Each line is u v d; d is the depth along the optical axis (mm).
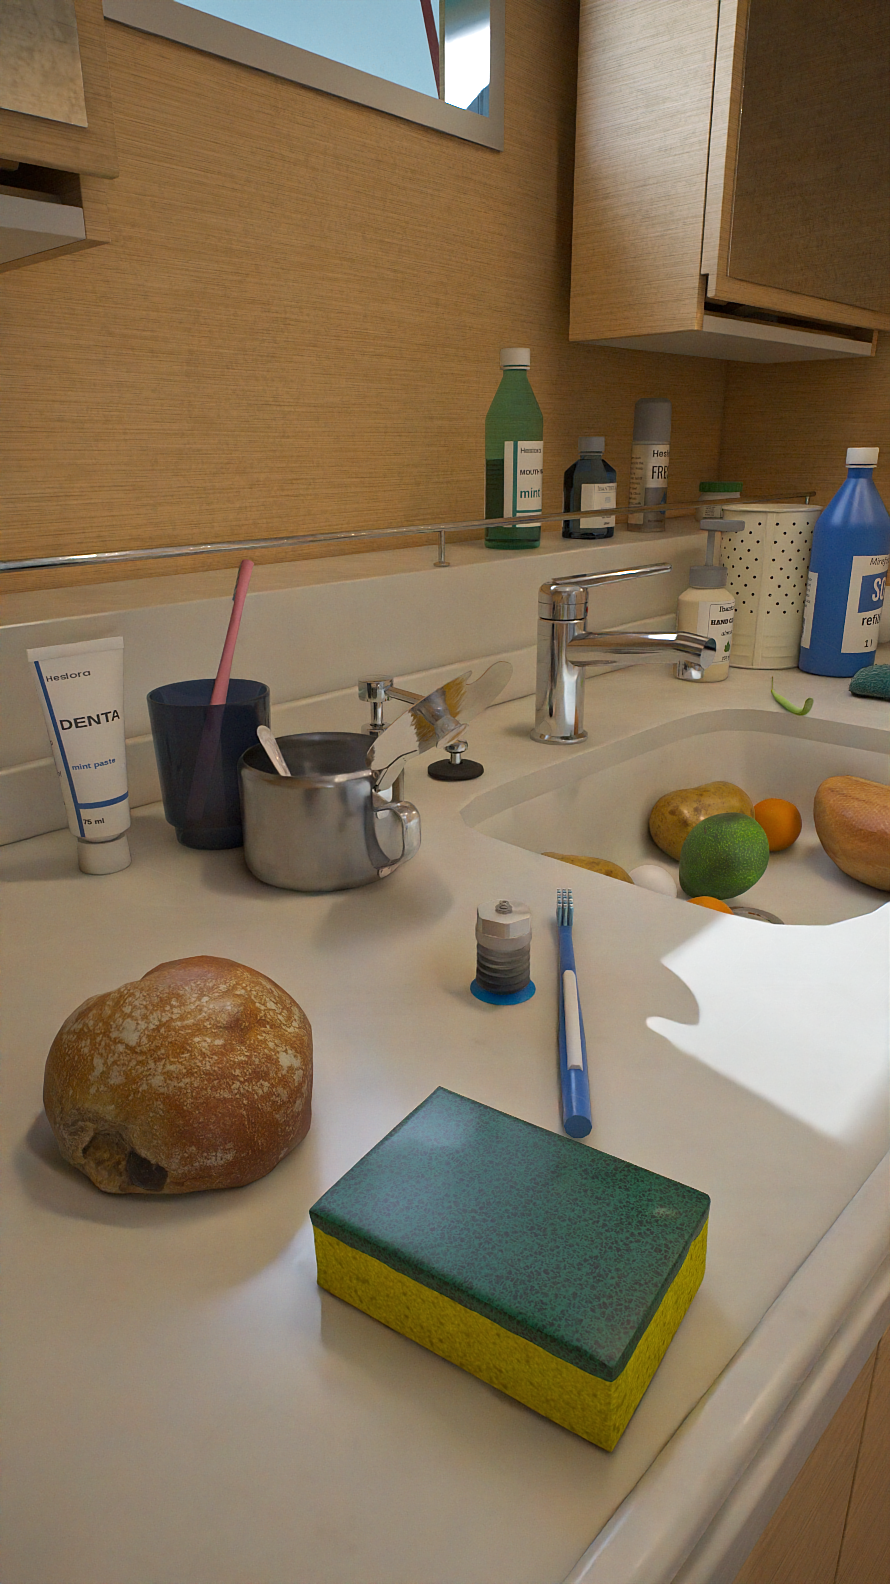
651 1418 262
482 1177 303
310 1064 366
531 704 992
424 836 657
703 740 972
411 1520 238
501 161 1082
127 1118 331
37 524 779
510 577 981
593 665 826
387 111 944
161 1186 334
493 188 1081
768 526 1084
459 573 925
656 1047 424
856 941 512
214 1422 262
